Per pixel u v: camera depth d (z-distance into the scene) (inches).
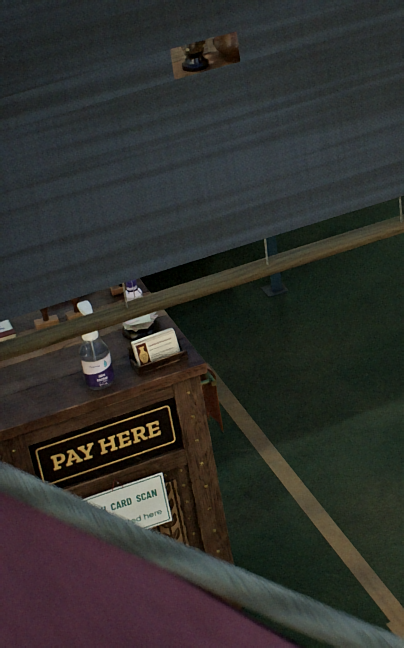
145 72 71.47
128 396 132.55
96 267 74.23
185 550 5.89
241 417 187.87
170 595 6.09
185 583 5.97
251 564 165.37
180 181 74.50
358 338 200.23
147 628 6.36
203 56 194.36
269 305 208.63
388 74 76.85
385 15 75.48
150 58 71.30
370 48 75.87
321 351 198.44
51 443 132.51
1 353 73.96
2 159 69.83
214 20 71.93
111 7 69.39
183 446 138.40
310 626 5.43
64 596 6.75
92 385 132.08
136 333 138.35
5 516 6.78
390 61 76.60
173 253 75.77
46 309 140.41
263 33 73.28
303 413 187.60
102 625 6.63
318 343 200.02
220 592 5.70
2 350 73.97
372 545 166.47
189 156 74.21
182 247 75.87
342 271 214.40
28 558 6.82
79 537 6.39
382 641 5.24
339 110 76.58
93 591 6.54
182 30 71.43
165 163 73.78
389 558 164.49
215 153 74.76
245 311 207.86
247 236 77.18
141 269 75.34
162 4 70.44
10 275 72.34
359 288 210.35
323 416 186.76
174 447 138.15
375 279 211.94
